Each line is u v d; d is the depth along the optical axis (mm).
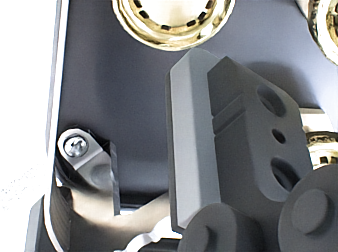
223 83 110
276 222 85
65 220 134
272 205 87
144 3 118
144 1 118
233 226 83
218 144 104
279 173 102
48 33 395
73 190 146
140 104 151
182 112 109
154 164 158
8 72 397
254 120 102
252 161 95
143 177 159
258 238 84
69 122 151
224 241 83
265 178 94
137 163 157
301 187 76
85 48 144
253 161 95
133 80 148
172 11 119
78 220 134
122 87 149
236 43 147
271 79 151
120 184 159
